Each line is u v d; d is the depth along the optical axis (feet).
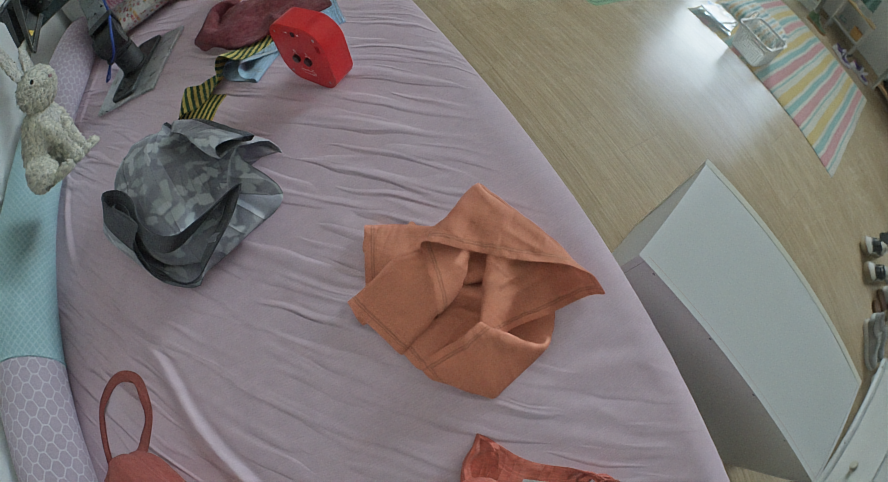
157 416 1.024
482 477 0.938
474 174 1.322
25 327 0.810
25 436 0.555
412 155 1.353
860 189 3.282
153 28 1.931
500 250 1.131
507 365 1.028
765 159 3.431
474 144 1.368
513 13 4.219
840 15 4.391
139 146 1.249
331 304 1.180
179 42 1.790
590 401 1.045
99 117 1.626
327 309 1.175
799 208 3.194
